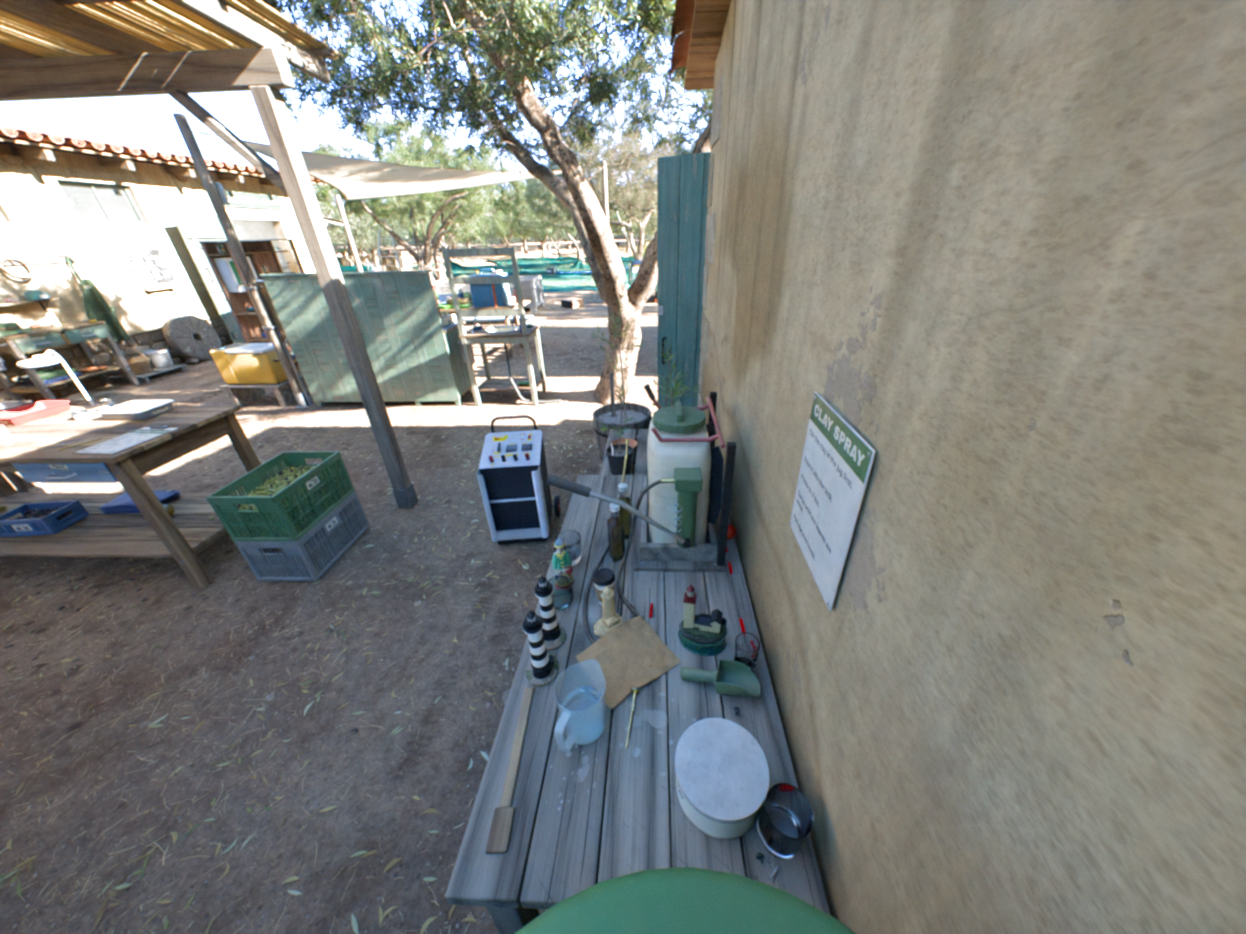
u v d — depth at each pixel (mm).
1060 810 315
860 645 620
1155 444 253
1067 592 307
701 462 1286
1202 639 232
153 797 1529
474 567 2536
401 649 2044
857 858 635
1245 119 215
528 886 740
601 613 1262
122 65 1957
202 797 1524
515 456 2487
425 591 2376
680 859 766
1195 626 235
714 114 2084
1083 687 297
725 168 1824
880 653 565
